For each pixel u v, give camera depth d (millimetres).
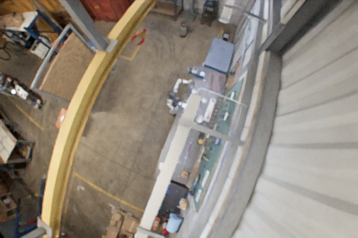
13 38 2996
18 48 4012
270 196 707
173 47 3915
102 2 3277
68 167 874
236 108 1602
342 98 429
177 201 2229
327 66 558
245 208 888
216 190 1079
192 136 2535
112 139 3356
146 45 3920
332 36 518
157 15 4191
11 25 1812
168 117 3503
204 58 3859
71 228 2719
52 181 712
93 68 888
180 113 2615
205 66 2902
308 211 400
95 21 4165
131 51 3873
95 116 3463
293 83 925
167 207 2200
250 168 956
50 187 700
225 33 3439
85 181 3091
